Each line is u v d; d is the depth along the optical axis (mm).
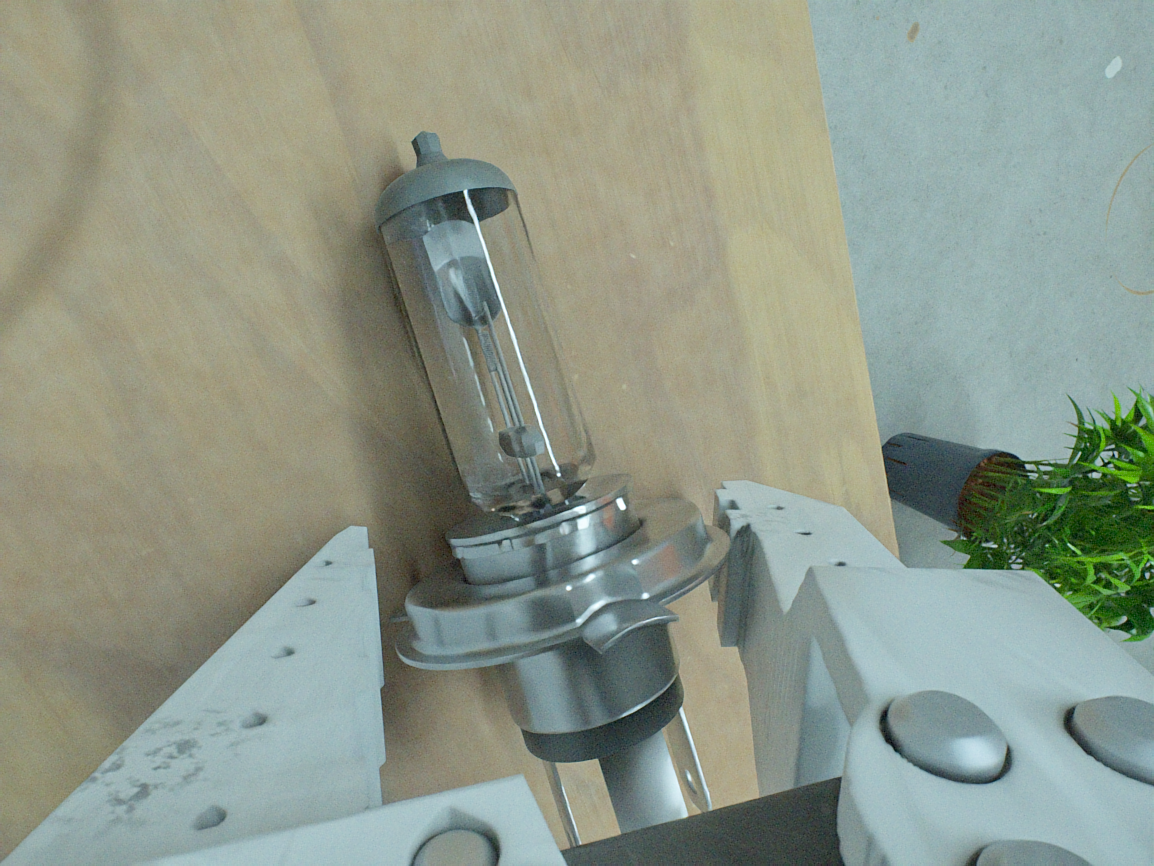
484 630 75
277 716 56
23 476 87
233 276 90
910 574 56
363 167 93
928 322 1259
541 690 84
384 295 97
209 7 83
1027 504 1030
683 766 99
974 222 1245
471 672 115
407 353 100
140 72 82
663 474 120
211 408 92
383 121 92
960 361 1308
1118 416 932
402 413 102
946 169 1197
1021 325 1343
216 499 95
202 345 90
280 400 95
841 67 1082
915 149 1165
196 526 95
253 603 100
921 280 1231
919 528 1367
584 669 82
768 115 112
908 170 1169
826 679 56
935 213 1210
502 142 98
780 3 108
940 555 1405
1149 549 771
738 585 97
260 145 88
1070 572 943
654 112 105
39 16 78
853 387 130
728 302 117
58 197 82
